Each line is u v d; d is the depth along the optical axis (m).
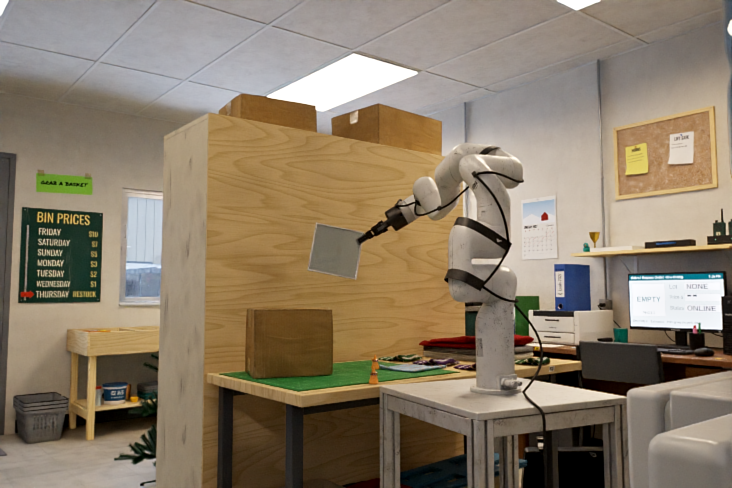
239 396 2.068
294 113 2.337
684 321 3.454
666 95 3.863
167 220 2.309
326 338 1.902
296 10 3.472
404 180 2.586
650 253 3.779
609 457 1.472
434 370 2.020
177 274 2.210
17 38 3.844
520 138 4.719
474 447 1.291
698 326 3.261
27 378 4.845
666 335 3.791
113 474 3.681
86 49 4.020
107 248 5.276
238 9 3.458
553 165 4.479
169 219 2.294
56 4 3.393
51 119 5.072
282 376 1.851
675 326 3.491
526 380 1.759
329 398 1.605
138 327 5.355
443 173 1.802
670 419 0.849
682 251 3.600
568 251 4.349
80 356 5.091
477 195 1.593
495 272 1.553
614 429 1.458
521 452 3.808
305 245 2.266
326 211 2.333
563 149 4.421
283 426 2.162
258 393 1.722
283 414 2.165
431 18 3.578
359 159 2.446
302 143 2.287
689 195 3.725
